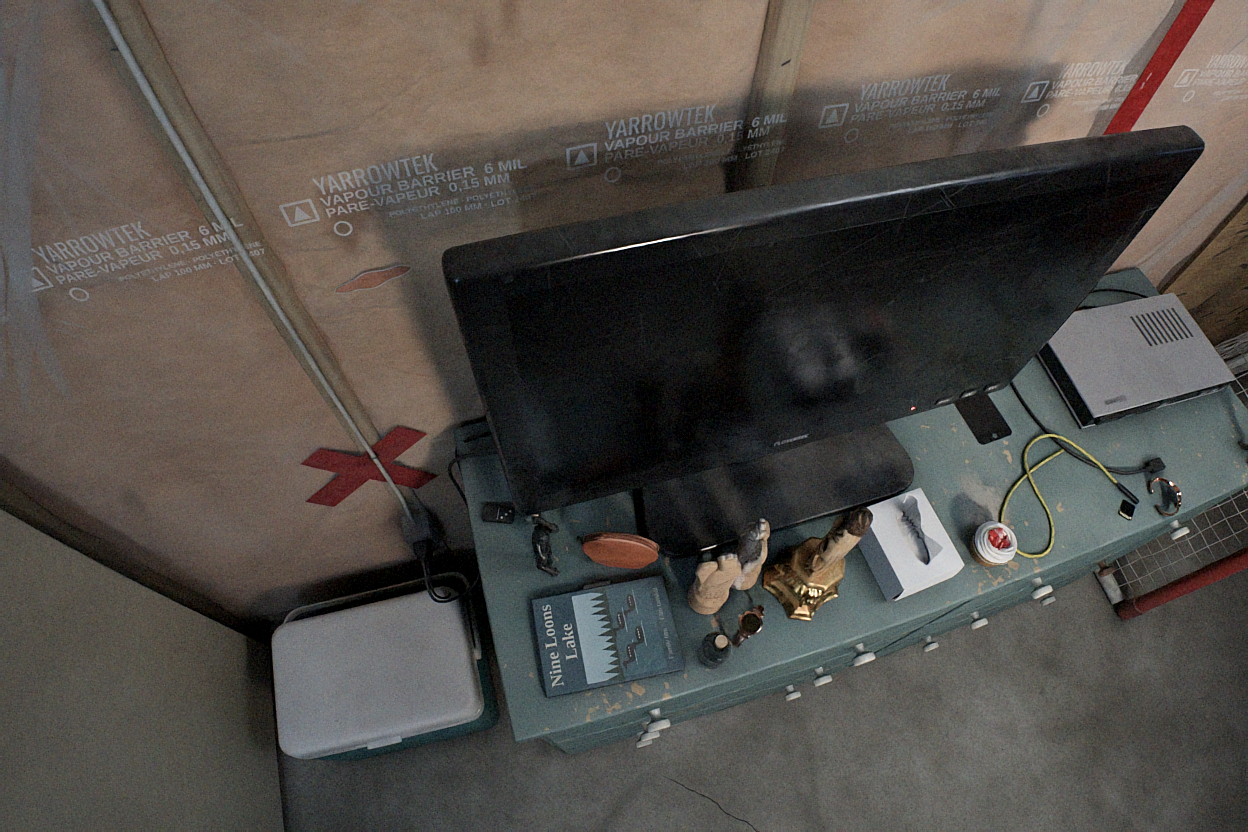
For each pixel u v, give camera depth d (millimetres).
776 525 990
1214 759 1482
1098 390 1086
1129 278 1287
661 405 756
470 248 519
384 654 1321
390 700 1275
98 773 880
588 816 1470
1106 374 1103
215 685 1311
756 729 1572
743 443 911
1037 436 1093
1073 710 1571
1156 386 1091
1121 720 1551
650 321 615
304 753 1224
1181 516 1102
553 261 519
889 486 1023
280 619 1697
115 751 936
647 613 931
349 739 1235
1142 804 1439
